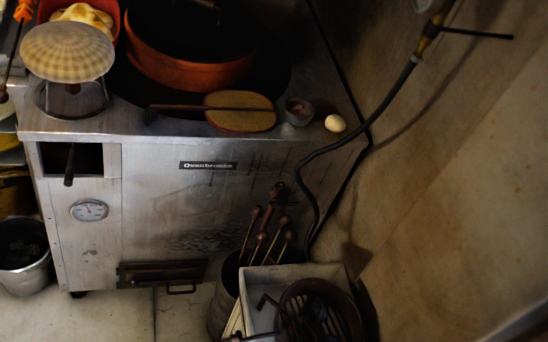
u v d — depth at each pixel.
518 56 0.805
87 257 1.466
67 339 1.603
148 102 1.163
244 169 1.270
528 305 0.639
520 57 0.800
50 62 0.942
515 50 0.811
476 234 0.735
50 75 0.948
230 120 1.180
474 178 0.741
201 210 1.382
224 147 1.185
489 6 0.871
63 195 1.213
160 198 1.300
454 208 0.786
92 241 1.402
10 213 1.783
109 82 1.179
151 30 1.194
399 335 0.940
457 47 0.956
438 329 0.822
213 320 1.625
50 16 1.297
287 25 1.575
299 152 1.257
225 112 1.196
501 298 0.684
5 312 1.615
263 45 1.458
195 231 1.466
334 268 1.167
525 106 0.647
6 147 1.501
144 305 1.745
